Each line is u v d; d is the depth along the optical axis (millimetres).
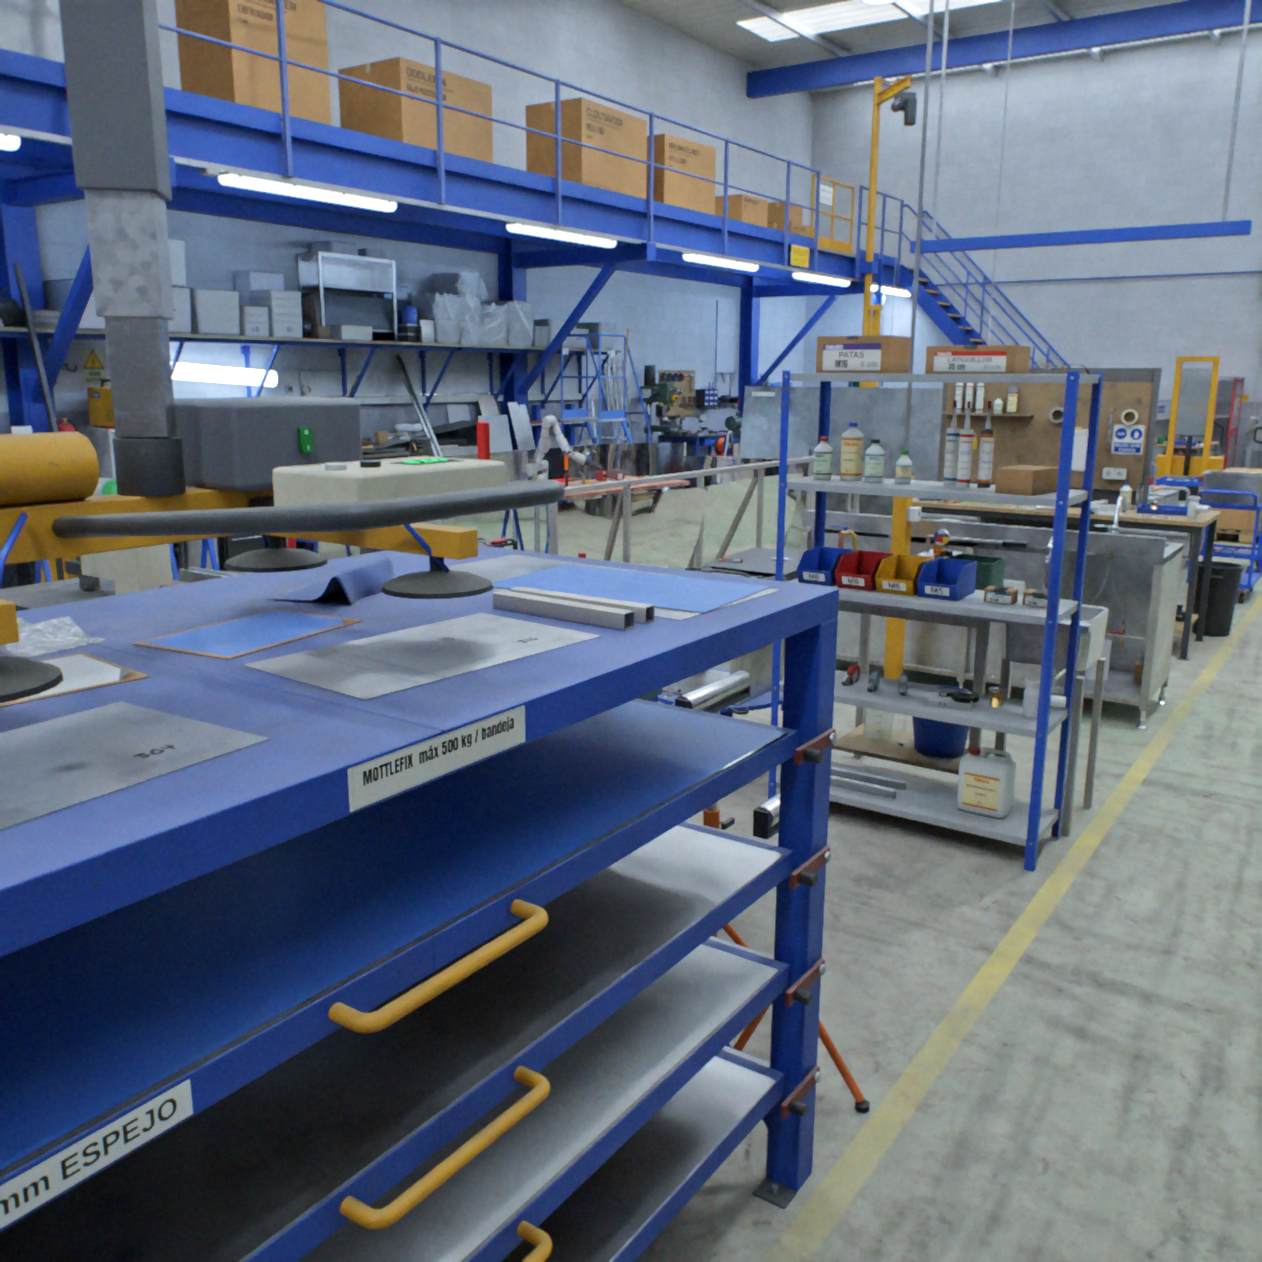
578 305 13073
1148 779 5087
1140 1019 3182
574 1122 1860
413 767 1311
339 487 1190
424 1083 1543
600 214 11862
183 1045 1180
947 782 5033
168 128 7767
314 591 2184
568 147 11964
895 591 4340
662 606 2057
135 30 1423
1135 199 17057
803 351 20537
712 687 3006
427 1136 1464
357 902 1501
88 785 1155
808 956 2377
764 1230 2387
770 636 2037
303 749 1275
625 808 1833
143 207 1474
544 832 1735
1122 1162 2601
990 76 17914
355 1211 1335
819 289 17739
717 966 2354
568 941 1932
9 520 1403
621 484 7866
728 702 3084
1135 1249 2342
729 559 7486
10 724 1358
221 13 8391
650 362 16511
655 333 16522
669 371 16919
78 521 1411
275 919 1453
